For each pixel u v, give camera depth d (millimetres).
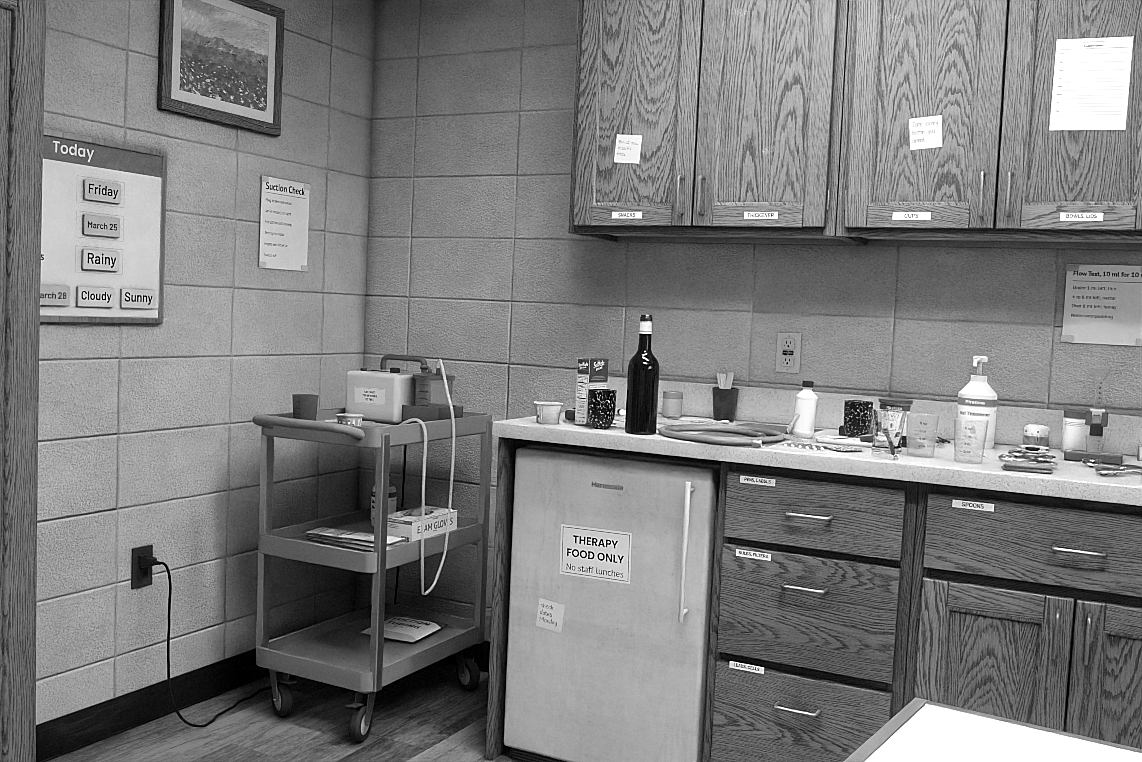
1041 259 2805
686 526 2596
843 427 2876
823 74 2717
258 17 3224
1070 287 2771
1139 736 2195
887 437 2427
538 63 3454
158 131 2947
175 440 3078
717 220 2858
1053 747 1356
